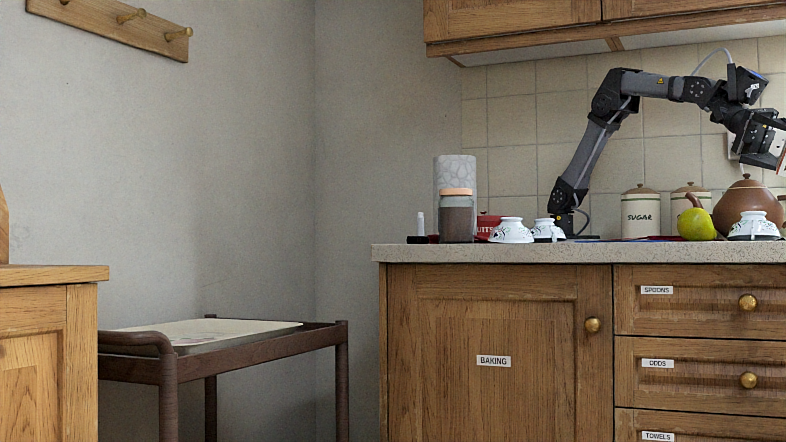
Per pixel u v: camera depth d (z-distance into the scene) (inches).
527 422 60.11
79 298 38.85
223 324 66.09
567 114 82.84
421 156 90.41
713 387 54.58
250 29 83.90
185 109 73.42
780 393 52.56
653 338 56.24
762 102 74.45
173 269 71.31
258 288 84.29
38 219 57.07
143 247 67.64
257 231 84.38
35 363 36.24
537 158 84.10
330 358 94.68
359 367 92.91
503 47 74.39
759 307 53.34
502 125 85.95
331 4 96.49
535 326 60.14
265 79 86.51
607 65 81.16
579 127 82.23
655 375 56.11
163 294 69.93
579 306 58.67
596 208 81.14
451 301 63.52
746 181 60.07
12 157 55.00
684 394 55.14
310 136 95.70
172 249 71.25
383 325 65.76
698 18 66.69
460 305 63.11
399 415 64.81
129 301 65.84
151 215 68.70
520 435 60.31
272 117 87.70
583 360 58.38
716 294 54.63
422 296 64.37
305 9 95.18
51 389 37.31
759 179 74.35
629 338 56.97
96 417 39.65
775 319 52.75
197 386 74.07
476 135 87.24
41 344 36.82
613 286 58.40
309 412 93.82
